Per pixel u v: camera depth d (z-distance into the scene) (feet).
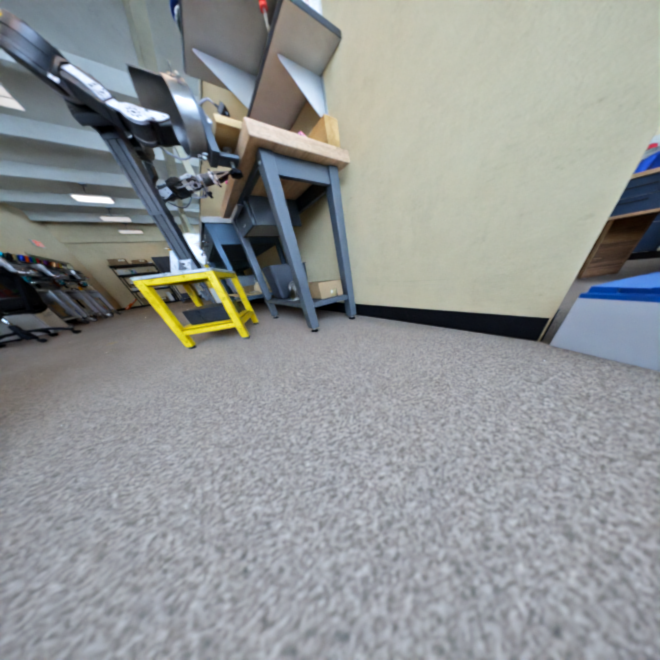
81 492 0.884
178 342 3.406
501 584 0.483
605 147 1.030
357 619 0.463
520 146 1.241
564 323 1.429
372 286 2.896
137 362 2.628
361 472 0.796
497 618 0.439
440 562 0.532
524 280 1.538
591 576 0.476
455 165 1.526
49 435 1.329
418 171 1.737
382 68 1.585
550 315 1.519
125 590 0.564
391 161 1.869
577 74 0.995
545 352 1.472
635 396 0.971
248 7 1.983
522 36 1.059
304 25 1.571
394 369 1.537
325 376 1.580
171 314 2.605
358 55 1.667
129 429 1.272
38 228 15.796
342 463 0.845
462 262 1.816
